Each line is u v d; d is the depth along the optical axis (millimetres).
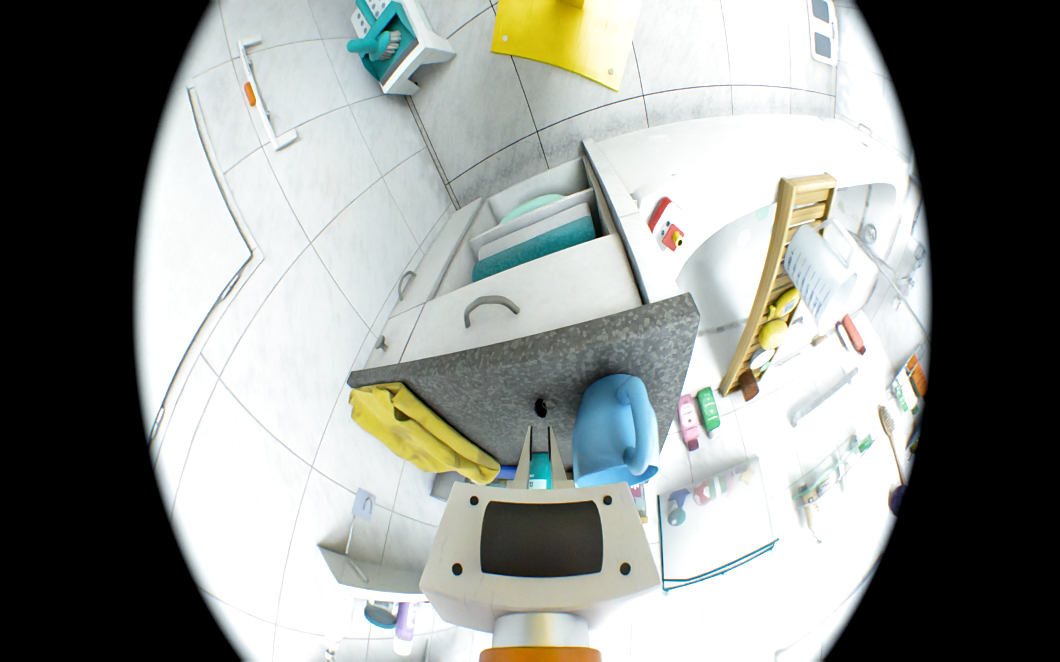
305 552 164
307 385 293
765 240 676
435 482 529
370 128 511
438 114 727
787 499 285
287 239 273
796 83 283
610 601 61
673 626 285
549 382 245
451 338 352
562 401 270
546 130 755
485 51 584
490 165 856
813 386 386
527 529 89
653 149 484
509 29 526
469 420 348
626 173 444
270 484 153
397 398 282
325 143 357
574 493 125
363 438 402
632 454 146
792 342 498
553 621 57
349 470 340
